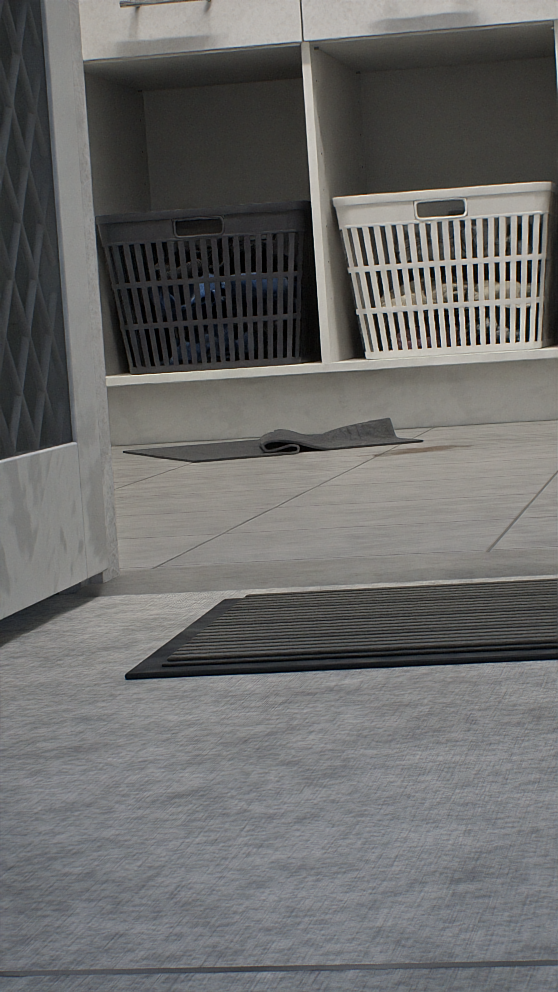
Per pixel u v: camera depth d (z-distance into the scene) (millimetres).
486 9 4281
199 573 2111
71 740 1332
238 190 5019
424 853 1000
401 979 815
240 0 4354
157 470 3698
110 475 2130
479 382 4407
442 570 2004
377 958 843
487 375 4403
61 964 864
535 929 868
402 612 1716
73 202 2005
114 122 4782
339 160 4632
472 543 2261
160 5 4380
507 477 3062
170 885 974
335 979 821
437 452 3671
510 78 4905
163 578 2090
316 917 906
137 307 4491
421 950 850
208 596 1977
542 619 1634
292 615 1743
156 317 4826
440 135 4939
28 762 1273
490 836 1023
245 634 1655
